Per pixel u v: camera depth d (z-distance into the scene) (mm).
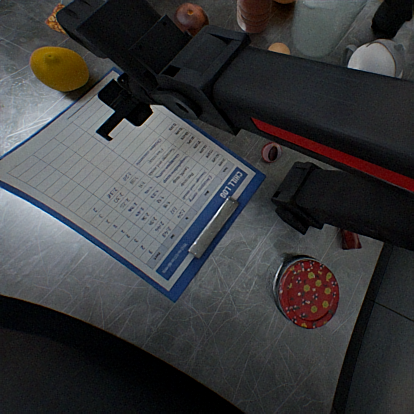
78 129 494
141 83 297
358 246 496
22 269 439
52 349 421
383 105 167
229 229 491
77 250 452
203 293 460
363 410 578
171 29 277
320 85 190
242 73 219
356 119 168
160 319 443
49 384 377
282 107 190
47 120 496
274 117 194
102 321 434
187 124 524
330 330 474
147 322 440
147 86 297
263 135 232
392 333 583
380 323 629
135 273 451
